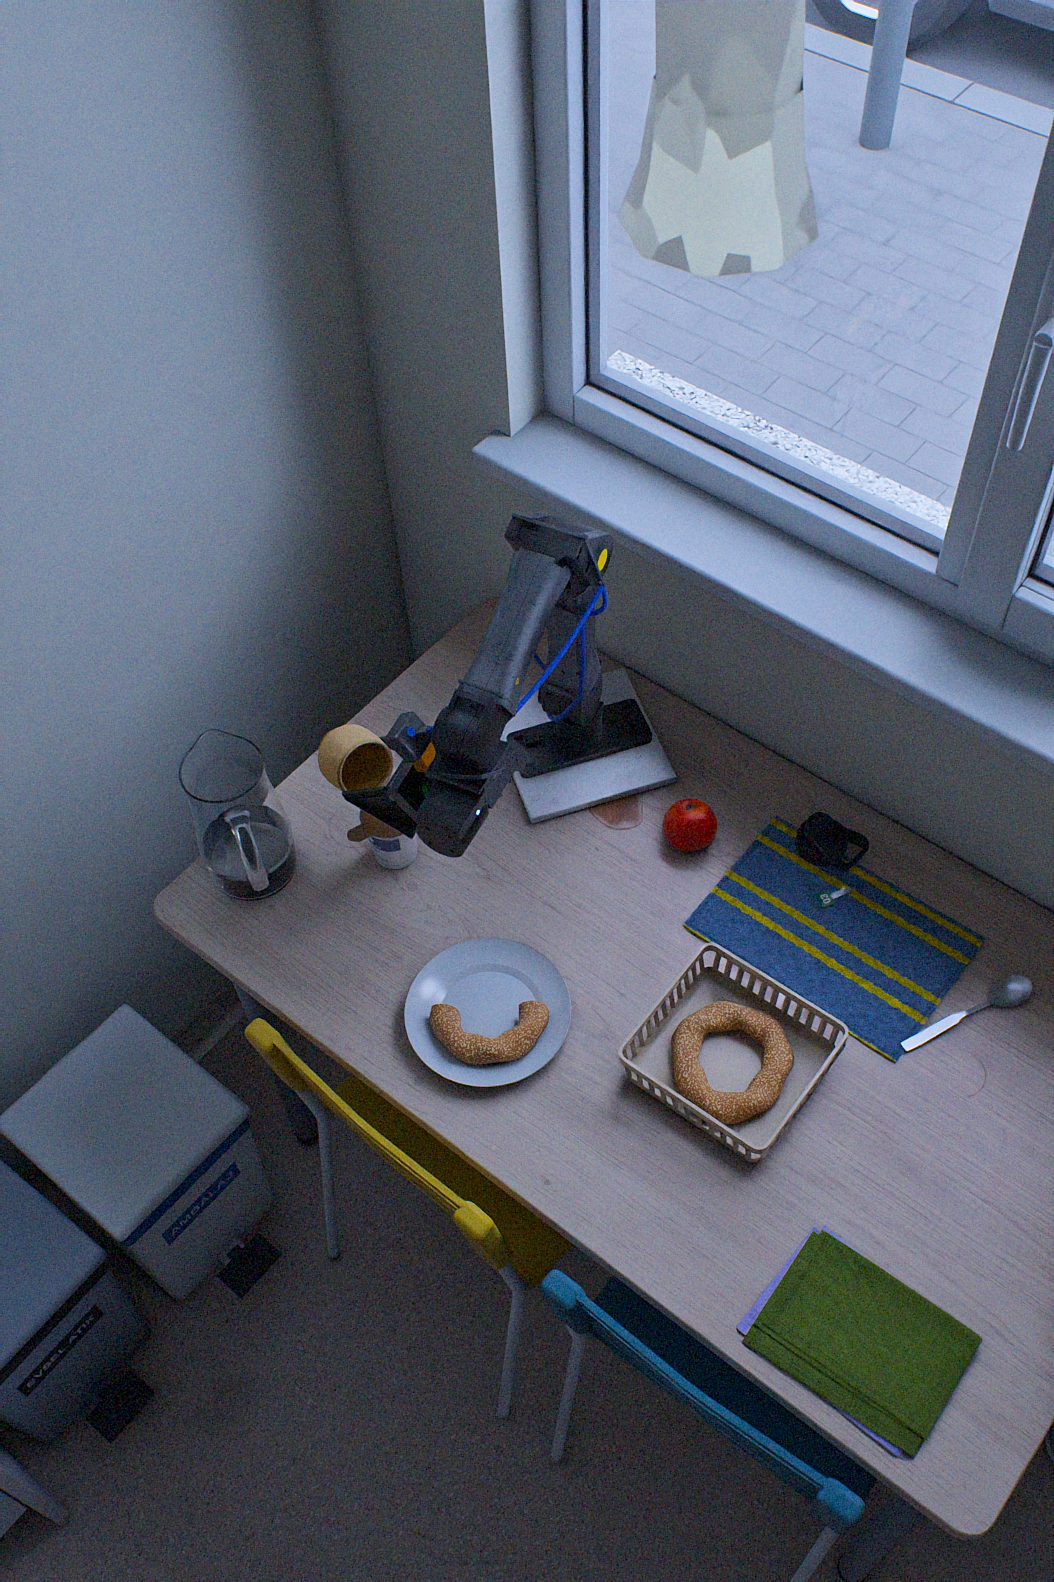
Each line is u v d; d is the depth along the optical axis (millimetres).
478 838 1940
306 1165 2468
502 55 1535
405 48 1585
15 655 1770
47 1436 2190
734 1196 1654
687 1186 1662
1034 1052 1745
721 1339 1565
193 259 1676
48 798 1949
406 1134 2015
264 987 1821
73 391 1636
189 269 1679
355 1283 2353
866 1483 1757
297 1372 2277
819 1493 1462
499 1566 2116
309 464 2027
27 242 1492
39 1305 1972
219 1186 2207
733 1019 1748
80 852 2061
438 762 1641
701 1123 1674
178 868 2272
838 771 1953
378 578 2303
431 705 2070
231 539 1977
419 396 1995
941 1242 1618
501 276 1729
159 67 1511
